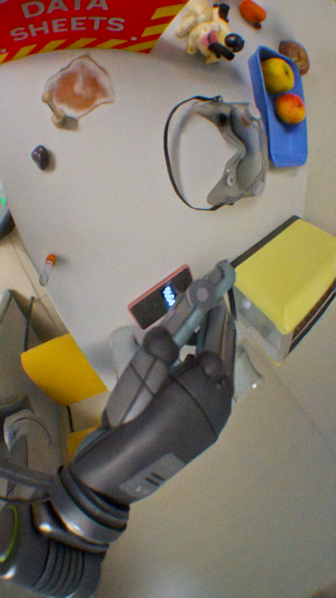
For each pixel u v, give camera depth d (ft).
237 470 2.082
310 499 1.340
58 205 0.779
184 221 1.106
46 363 2.288
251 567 0.927
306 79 0.706
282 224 1.416
